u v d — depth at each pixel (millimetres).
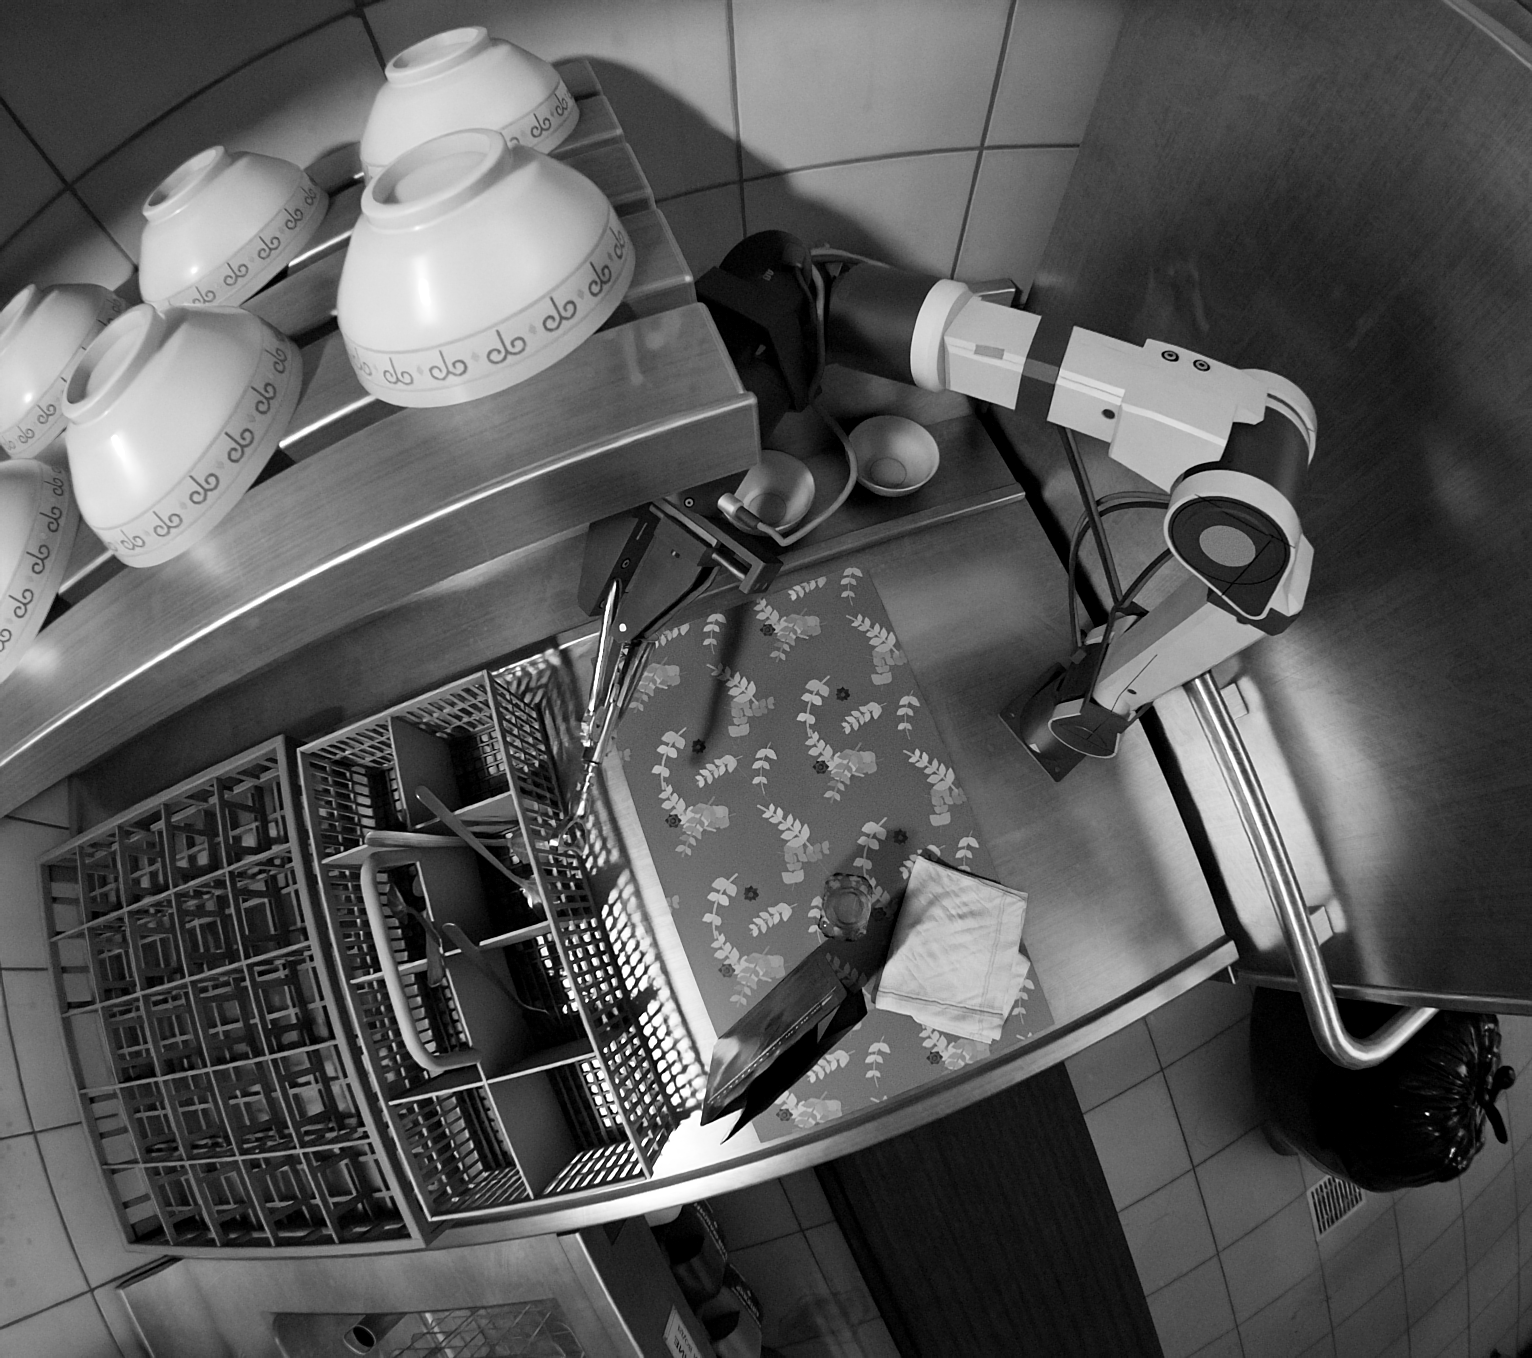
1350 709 384
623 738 640
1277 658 446
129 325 139
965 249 526
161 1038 514
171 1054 464
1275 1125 1122
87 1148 408
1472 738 284
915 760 638
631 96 306
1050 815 627
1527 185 135
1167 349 258
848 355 313
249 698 648
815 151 389
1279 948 524
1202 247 354
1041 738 606
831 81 336
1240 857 560
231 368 157
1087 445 592
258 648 173
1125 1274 1147
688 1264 987
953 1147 1262
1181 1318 1102
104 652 159
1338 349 293
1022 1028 568
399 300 154
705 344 188
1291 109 231
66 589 168
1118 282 450
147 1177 398
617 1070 470
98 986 457
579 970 578
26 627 156
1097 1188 1221
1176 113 306
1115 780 637
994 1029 546
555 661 664
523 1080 501
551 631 673
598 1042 458
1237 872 570
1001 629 679
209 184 168
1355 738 386
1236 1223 1175
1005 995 562
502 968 562
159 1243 376
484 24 226
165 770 620
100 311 188
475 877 585
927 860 595
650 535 405
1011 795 632
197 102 177
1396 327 248
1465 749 291
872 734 644
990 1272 1166
